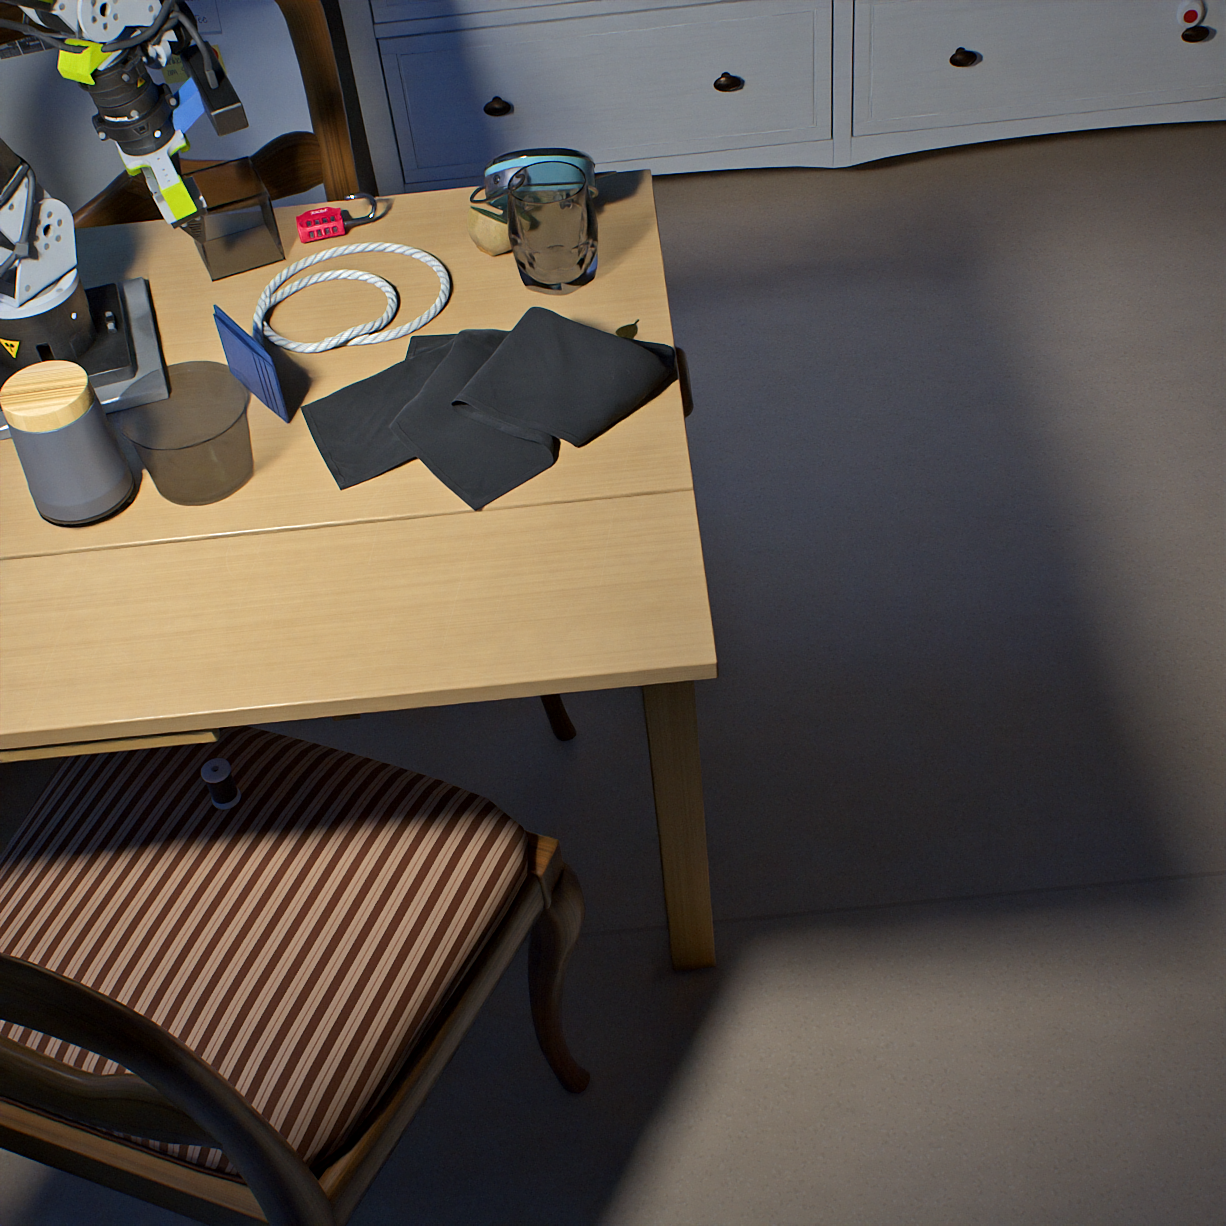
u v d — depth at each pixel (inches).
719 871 82.72
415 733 90.30
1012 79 111.87
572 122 112.19
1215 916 78.77
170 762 64.34
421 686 52.75
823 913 80.60
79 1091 47.45
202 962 57.84
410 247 68.54
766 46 109.25
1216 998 75.91
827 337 110.51
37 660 54.87
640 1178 72.33
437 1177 73.10
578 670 52.67
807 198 121.60
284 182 81.36
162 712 52.88
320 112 80.01
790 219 119.98
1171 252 113.76
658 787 69.52
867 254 116.39
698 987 78.42
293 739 65.77
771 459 102.86
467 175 114.44
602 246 68.14
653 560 55.71
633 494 58.14
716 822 84.73
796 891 81.57
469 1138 74.21
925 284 113.54
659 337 63.80
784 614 94.03
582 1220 71.27
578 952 80.23
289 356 64.85
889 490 100.16
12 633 55.81
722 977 78.68
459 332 63.18
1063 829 82.76
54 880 60.98
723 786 86.23
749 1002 77.67
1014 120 114.06
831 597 94.62
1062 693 88.59
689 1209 71.22
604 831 84.91
